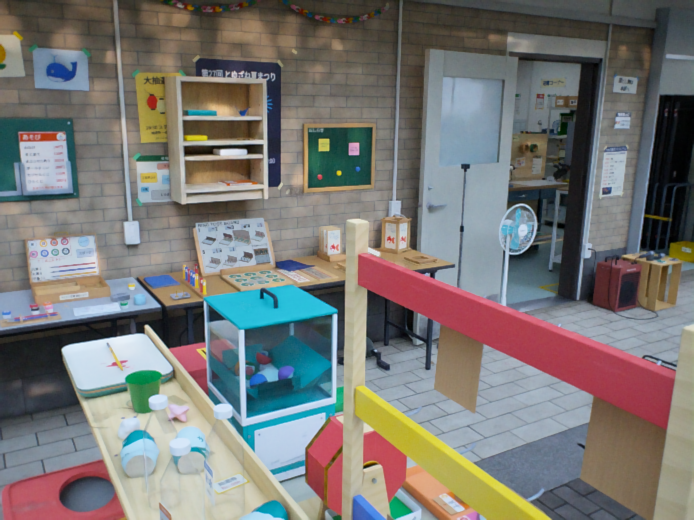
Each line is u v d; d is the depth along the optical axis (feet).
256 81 11.376
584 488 9.376
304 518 3.533
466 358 2.878
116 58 10.791
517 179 23.513
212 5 11.403
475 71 14.167
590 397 12.305
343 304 14.282
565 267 18.507
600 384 2.087
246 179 12.428
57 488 6.015
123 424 4.623
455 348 2.940
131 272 11.717
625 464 2.198
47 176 10.562
